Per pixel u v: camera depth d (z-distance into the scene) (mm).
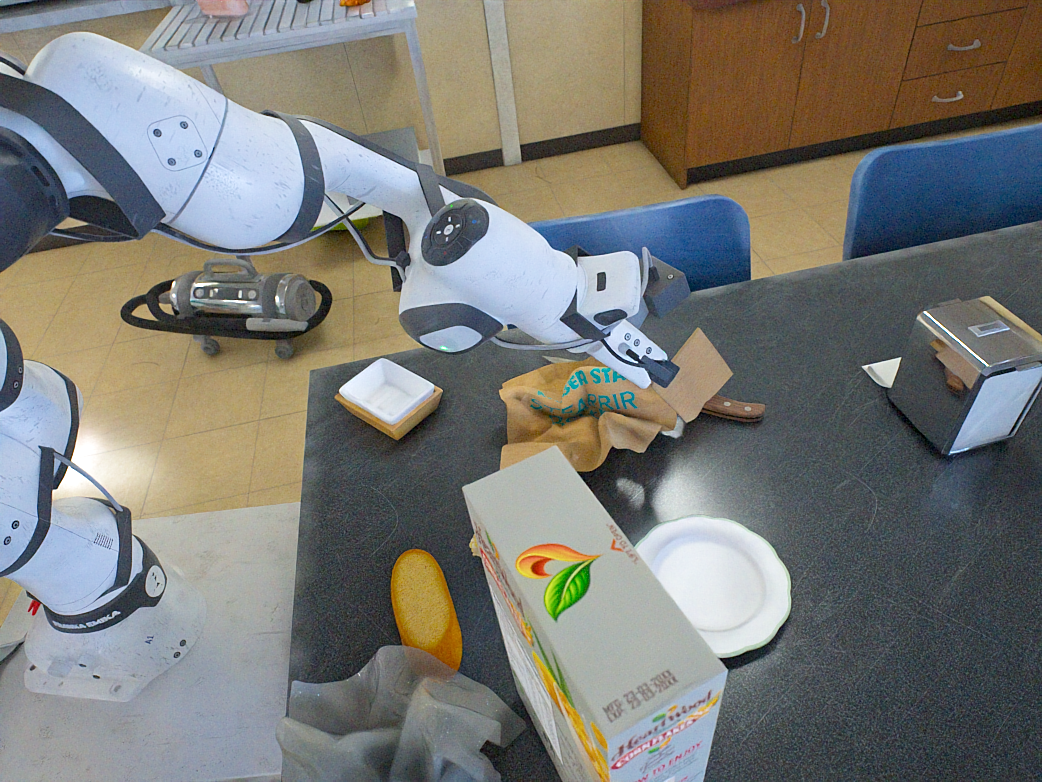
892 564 719
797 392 917
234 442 2050
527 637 438
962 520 748
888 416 869
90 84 446
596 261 666
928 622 669
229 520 1018
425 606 718
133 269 2901
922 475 797
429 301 643
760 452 848
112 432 2144
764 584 704
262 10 2239
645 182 2981
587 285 658
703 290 1108
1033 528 732
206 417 2148
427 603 721
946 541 732
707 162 2807
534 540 407
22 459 643
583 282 656
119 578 762
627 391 881
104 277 2877
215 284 2238
